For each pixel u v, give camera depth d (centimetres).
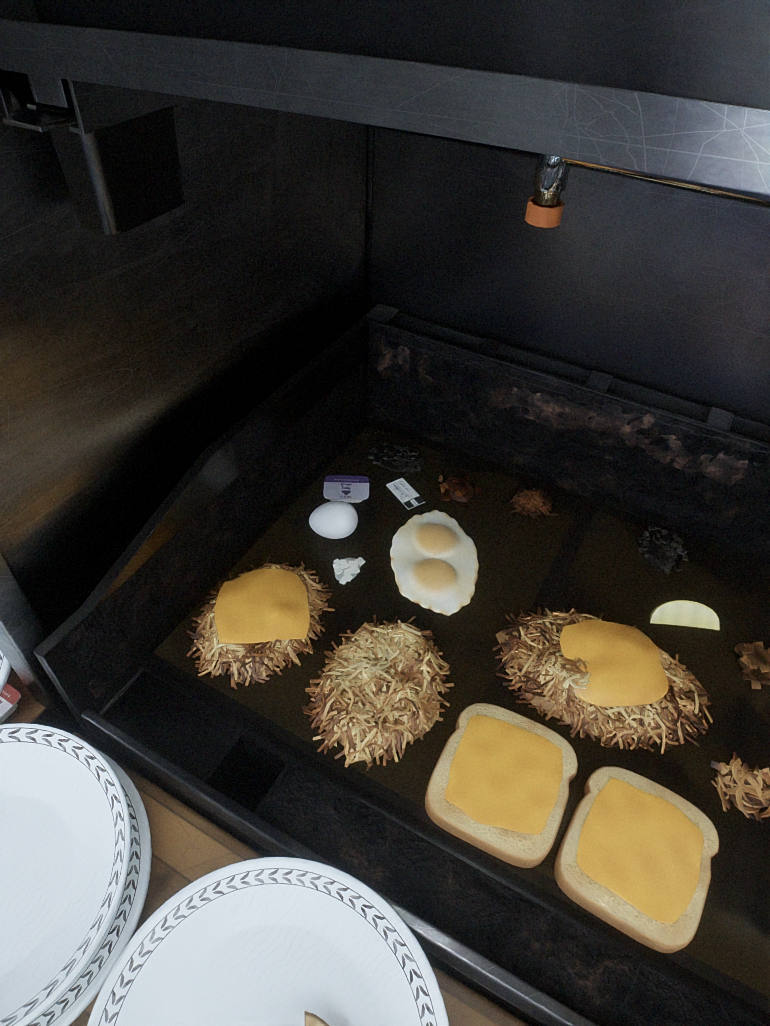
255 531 74.6
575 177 65.8
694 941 47.1
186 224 54.5
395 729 56.7
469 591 69.0
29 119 35.4
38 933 47.5
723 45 22.6
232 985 45.8
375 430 88.9
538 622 64.0
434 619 67.1
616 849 49.6
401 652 61.6
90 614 54.5
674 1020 45.6
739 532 72.6
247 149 57.5
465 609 68.1
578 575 71.8
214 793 53.6
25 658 54.8
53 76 33.3
